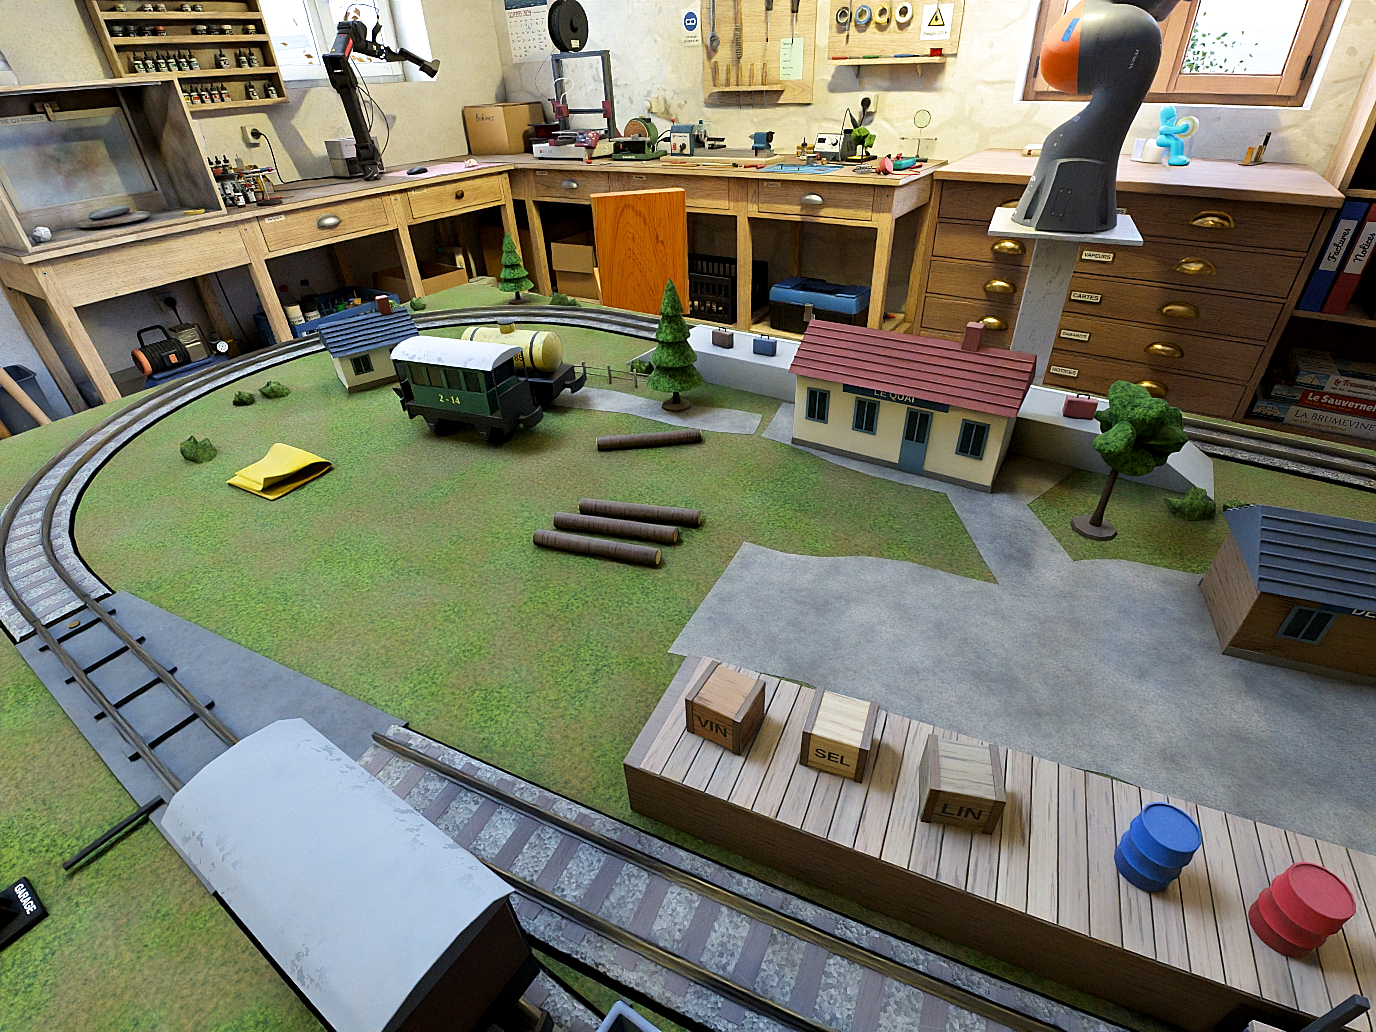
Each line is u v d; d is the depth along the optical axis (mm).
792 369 636
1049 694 404
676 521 567
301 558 549
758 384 786
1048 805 297
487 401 664
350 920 203
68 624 484
